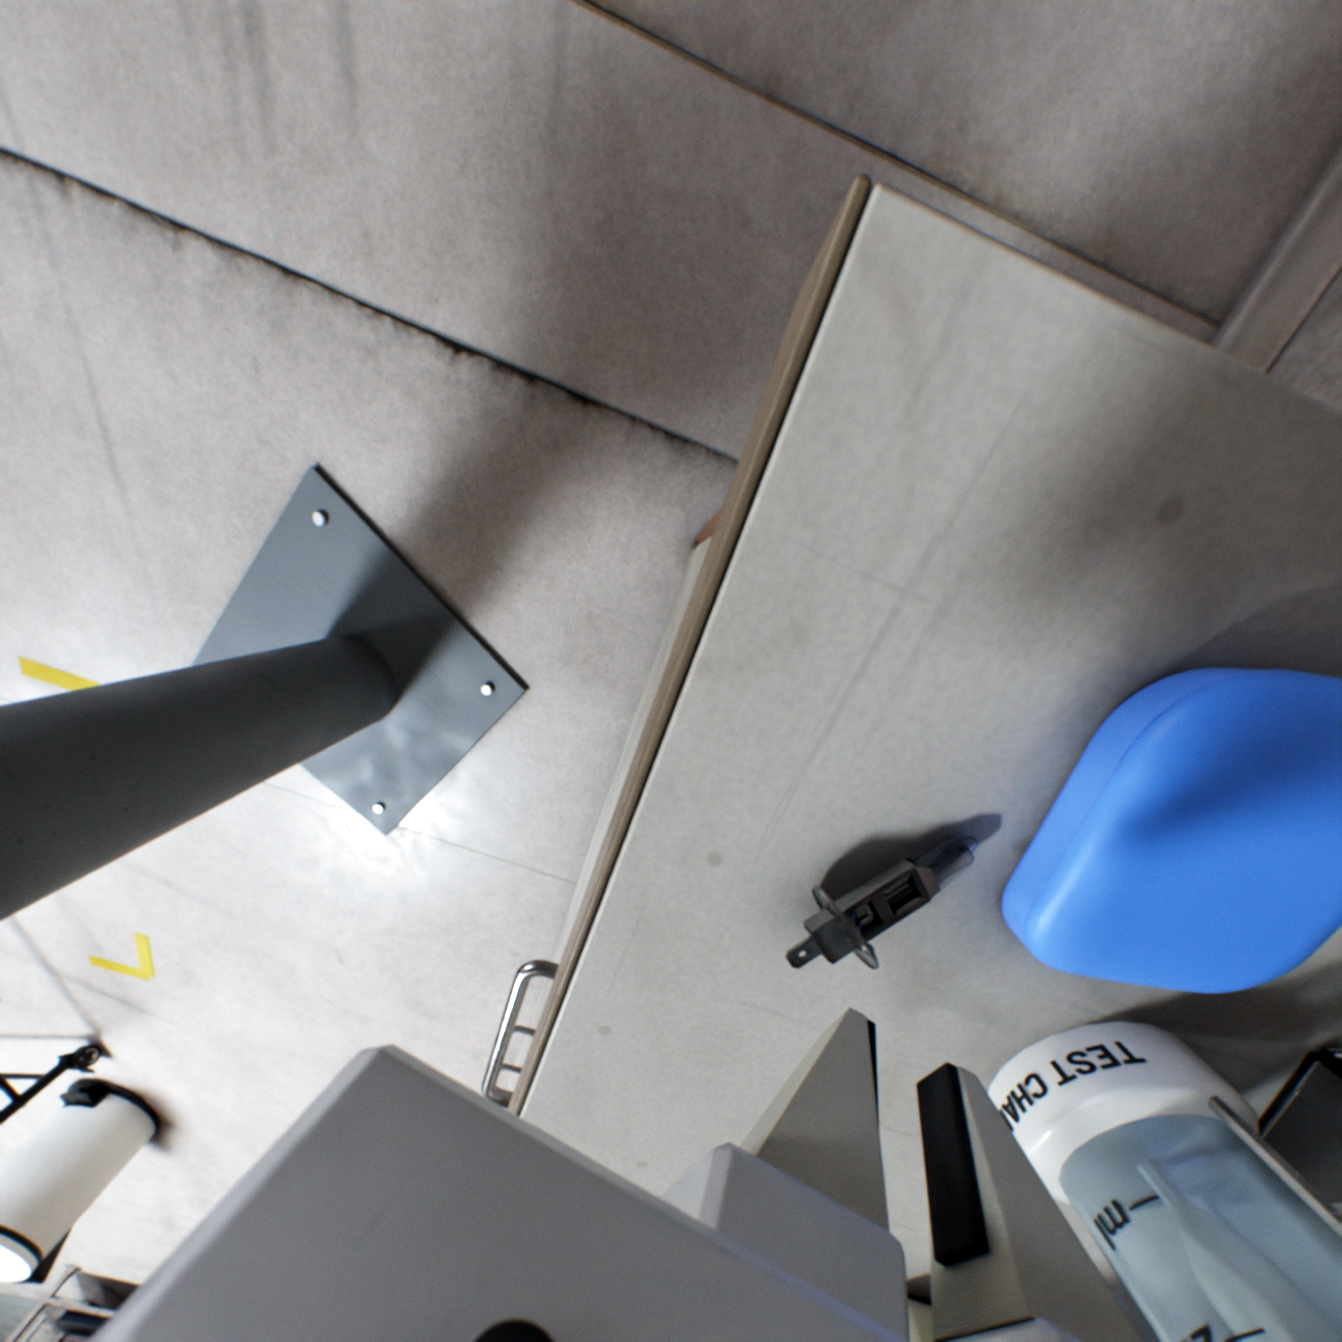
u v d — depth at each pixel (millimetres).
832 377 92
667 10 610
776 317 729
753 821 133
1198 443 93
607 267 715
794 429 95
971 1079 89
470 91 649
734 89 635
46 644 1014
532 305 739
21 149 697
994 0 592
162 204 714
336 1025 1484
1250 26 589
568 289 728
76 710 492
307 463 845
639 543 869
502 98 650
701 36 617
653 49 624
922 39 608
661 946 155
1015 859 134
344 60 643
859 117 638
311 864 1223
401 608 930
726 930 150
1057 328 87
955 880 138
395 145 674
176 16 635
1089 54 605
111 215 721
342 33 633
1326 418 90
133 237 731
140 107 673
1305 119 618
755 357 750
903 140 645
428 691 998
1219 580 102
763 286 715
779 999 162
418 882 1228
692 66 628
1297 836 106
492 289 733
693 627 113
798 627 111
